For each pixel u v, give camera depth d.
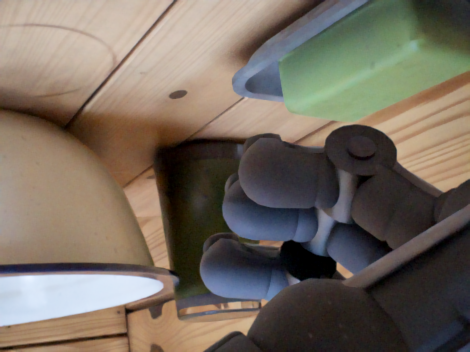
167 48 0.375
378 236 0.111
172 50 0.378
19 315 0.607
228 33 0.367
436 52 0.322
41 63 0.371
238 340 0.074
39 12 0.319
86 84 0.406
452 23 0.331
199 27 0.356
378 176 0.109
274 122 0.524
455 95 0.440
